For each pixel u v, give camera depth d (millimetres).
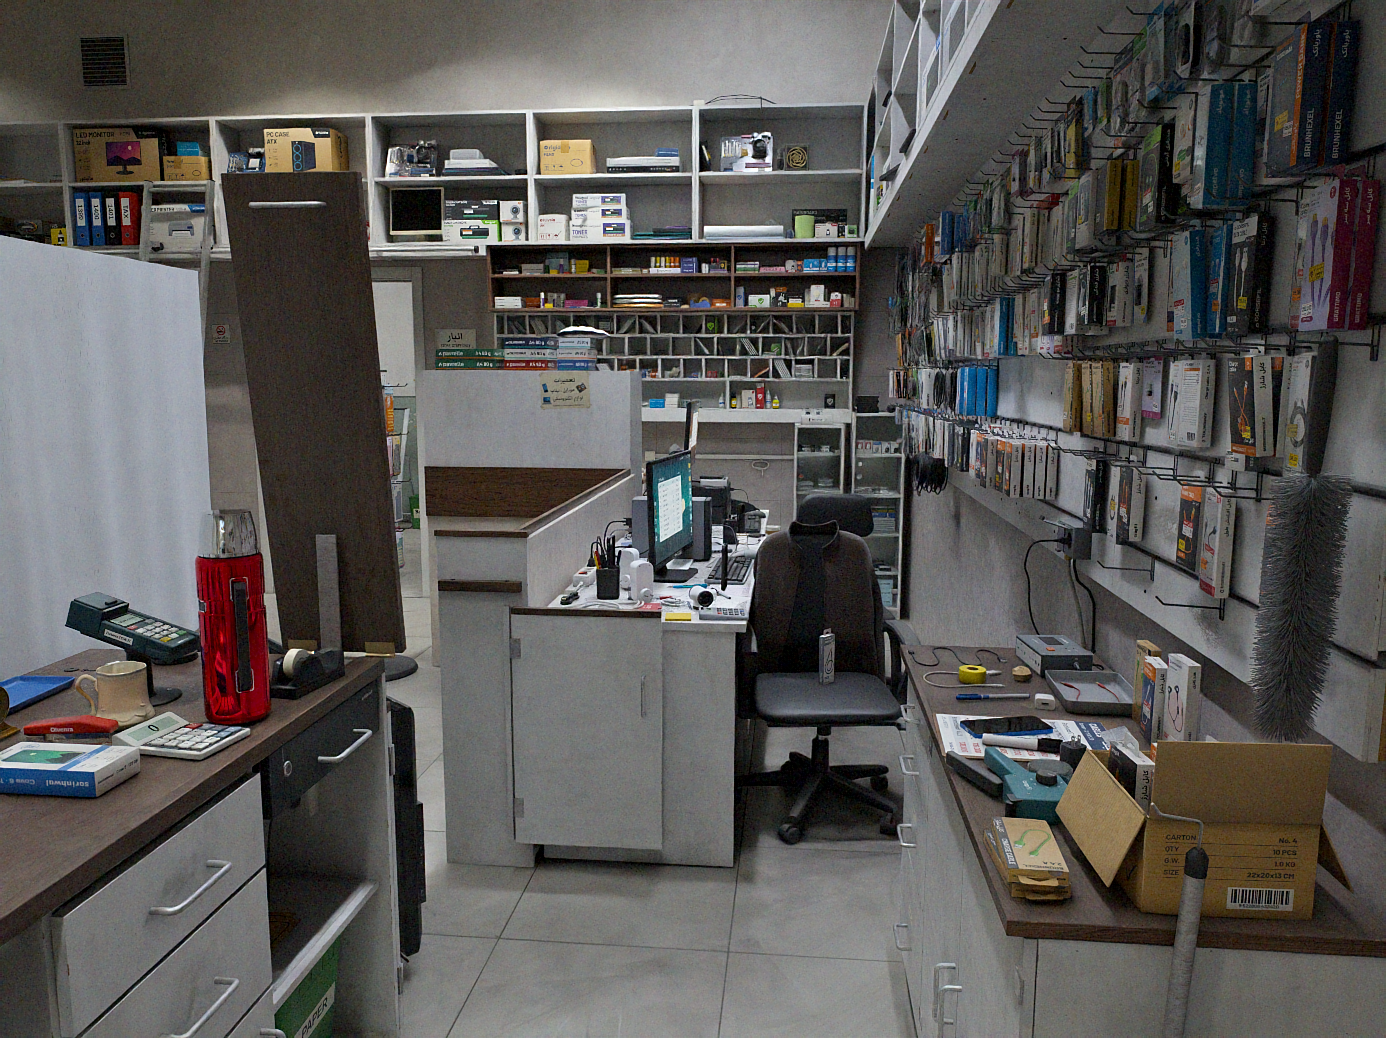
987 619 3725
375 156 6171
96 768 1349
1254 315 1476
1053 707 1968
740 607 3150
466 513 5020
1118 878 1292
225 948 1475
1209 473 1677
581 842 2998
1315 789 1176
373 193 6158
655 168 5989
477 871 3033
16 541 1937
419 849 2472
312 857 2089
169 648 1701
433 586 5110
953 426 3814
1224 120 1516
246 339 1883
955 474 4329
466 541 2937
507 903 2850
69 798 1348
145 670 1613
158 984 1319
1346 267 1206
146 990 1294
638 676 2910
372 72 6346
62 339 2074
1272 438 1385
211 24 6404
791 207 6197
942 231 3959
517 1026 2311
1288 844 1195
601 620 2898
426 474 5012
